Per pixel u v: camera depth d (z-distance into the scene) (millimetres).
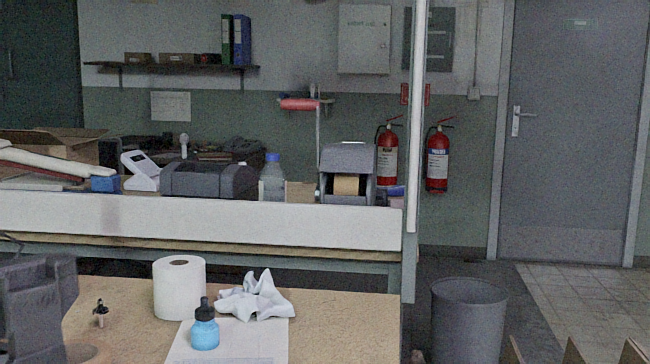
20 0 4344
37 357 512
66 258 540
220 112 4210
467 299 2579
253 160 3871
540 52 3876
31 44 4395
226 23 3799
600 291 3596
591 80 3869
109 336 1097
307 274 3795
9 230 1511
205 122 4236
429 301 3387
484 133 4012
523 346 2849
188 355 1029
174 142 3934
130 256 1521
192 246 1457
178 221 1418
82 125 4351
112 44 4216
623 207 3991
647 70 3802
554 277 3828
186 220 1415
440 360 2399
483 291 2545
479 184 4078
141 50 4198
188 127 4259
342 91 4077
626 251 4026
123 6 4156
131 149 3951
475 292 2564
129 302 1257
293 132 4171
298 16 4022
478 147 4034
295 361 1016
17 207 1463
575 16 3810
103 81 4274
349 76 4053
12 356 511
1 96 4468
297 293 1326
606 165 3954
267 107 4162
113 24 4188
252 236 1402
